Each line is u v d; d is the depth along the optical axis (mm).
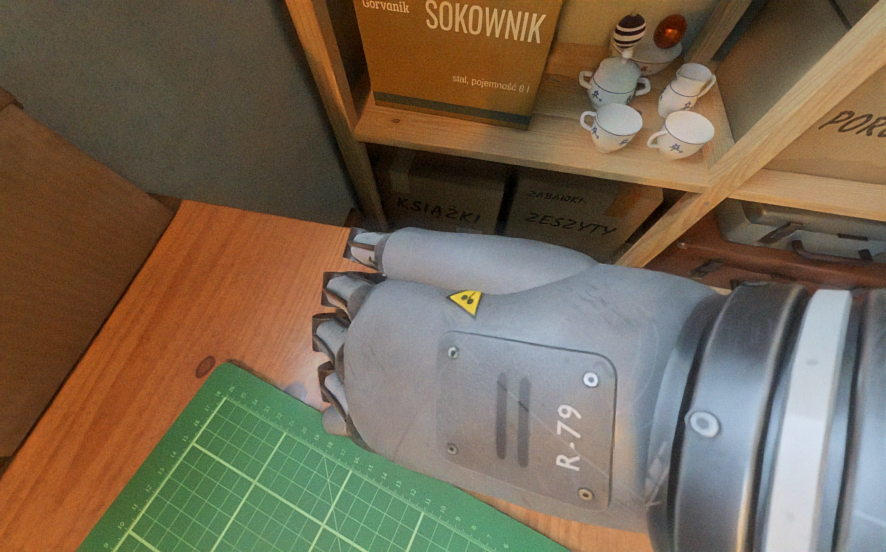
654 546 54
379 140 661
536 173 743
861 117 506
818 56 500
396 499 192
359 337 97
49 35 254
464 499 192
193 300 250
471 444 77
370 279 180
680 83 618
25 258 202
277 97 518
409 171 798
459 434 78
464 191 800
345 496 193
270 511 190
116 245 245
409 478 197
